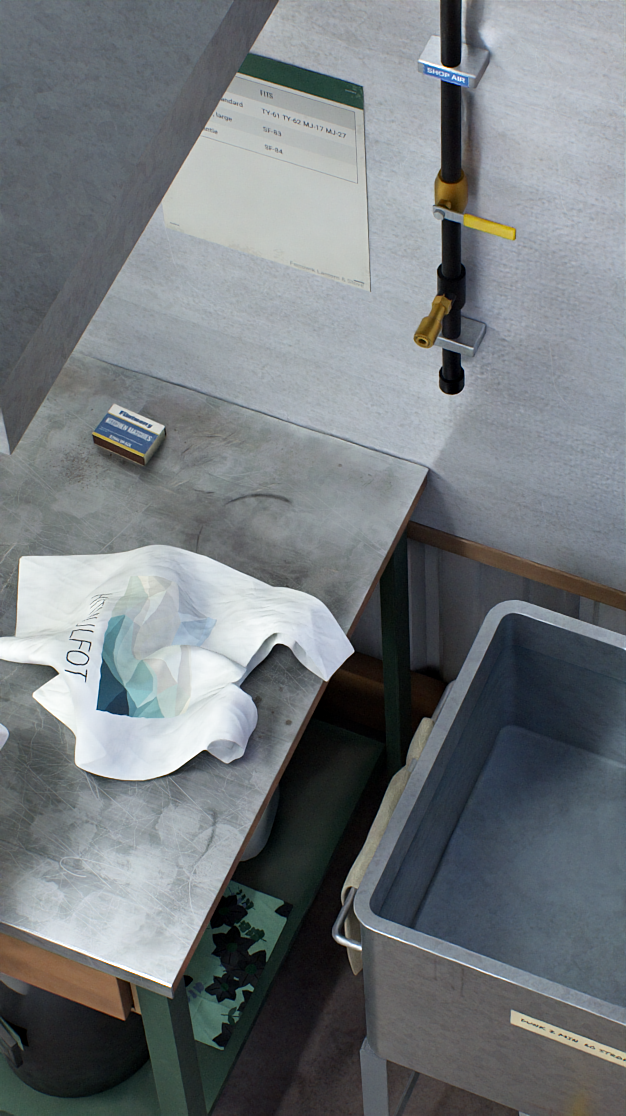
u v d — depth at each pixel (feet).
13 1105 13.082
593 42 9.672
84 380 12.351
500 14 9.747
